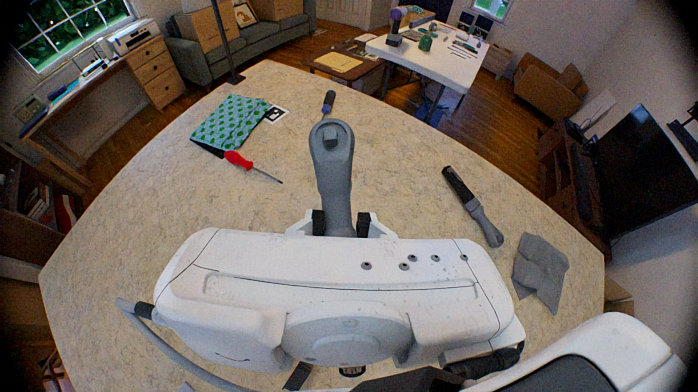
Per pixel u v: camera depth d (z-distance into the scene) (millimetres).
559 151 1372
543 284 413
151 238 398
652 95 668
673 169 396
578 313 377
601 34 1258
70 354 208
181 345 302
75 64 754
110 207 416
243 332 61
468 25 2308
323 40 2522
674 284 346
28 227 461
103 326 271
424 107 1607
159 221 421
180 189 470
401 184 528
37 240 520
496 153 1712
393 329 78
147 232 403
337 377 318
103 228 383
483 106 2073
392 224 476
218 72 1700
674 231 420
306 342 80
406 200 508
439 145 607
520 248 459
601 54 1362
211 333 62
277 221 457
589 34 1370
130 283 337
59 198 863
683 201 328
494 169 589
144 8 1082
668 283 376
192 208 449
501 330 80
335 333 76
